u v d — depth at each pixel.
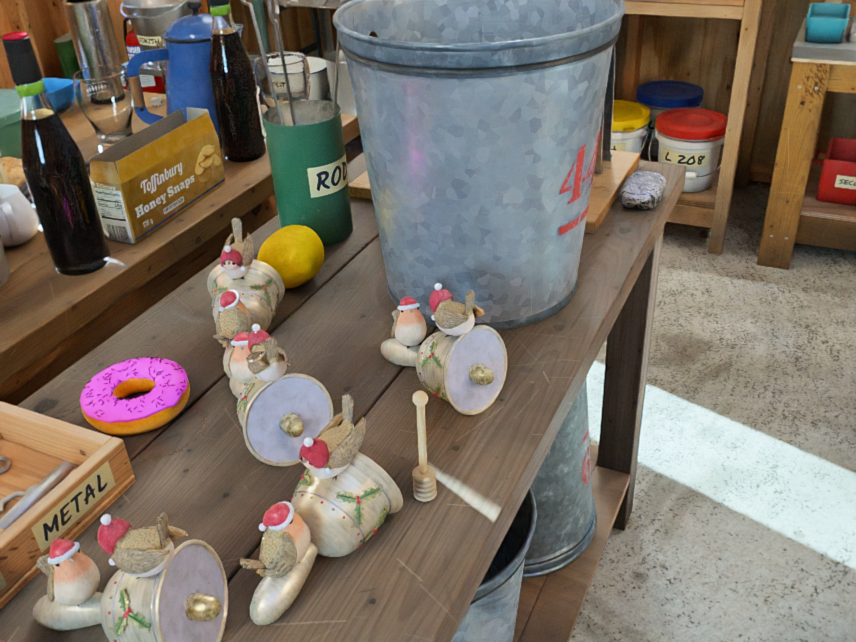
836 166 2.407
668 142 2.496
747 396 1.972
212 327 0.987
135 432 0.813
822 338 2.154
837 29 2.097
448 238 0.885
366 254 1.121
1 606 0.654
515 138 0.813
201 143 1.202
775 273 2.440
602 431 1.538
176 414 0.835
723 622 1.456
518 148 0.820
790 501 1.685
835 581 1.516
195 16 1.346
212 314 1.012
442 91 0.787
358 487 0.657
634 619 1.470
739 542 1.603
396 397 0.856
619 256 1.081
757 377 2.031
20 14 3.718
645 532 1.636
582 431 1.314
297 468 0.774
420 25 1.004
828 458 1.783
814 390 1.978
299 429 0.754
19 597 0.664
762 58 2.710
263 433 0.759
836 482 1.723
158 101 1.597
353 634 0.619
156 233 1.139
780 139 2.278
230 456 0.793
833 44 2.114
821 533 1.612
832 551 1.574
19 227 1.107
